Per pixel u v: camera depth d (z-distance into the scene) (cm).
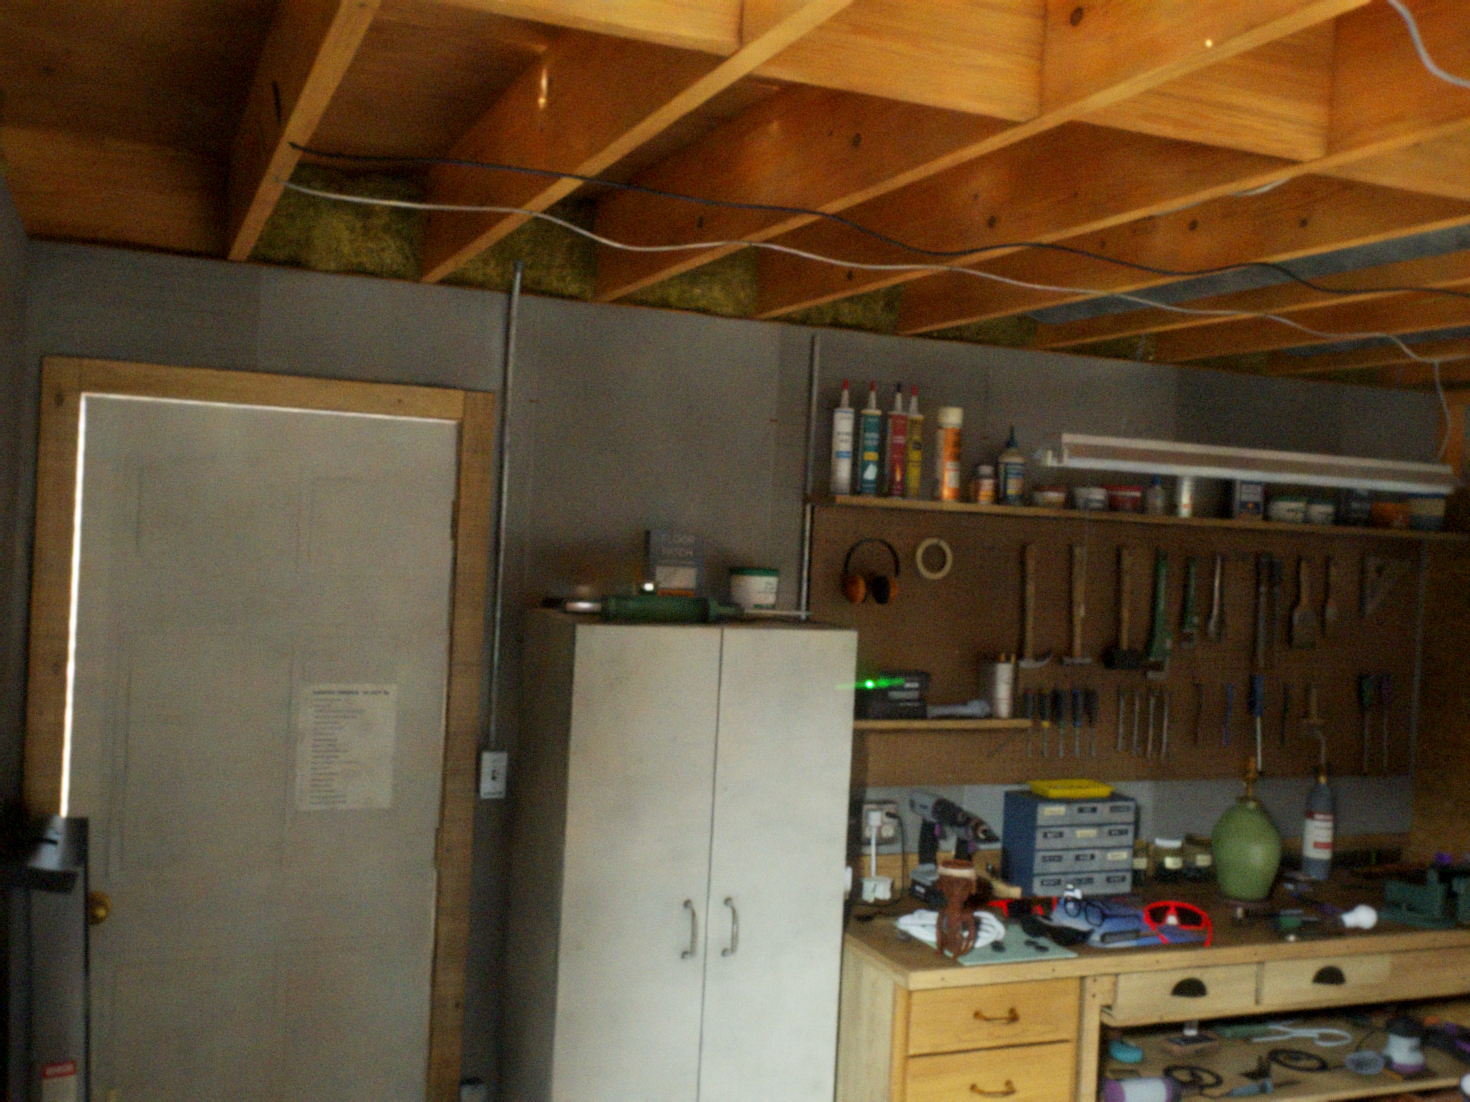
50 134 305.9
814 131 234.6
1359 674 434.8
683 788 310.9
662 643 307.9
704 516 356.0
